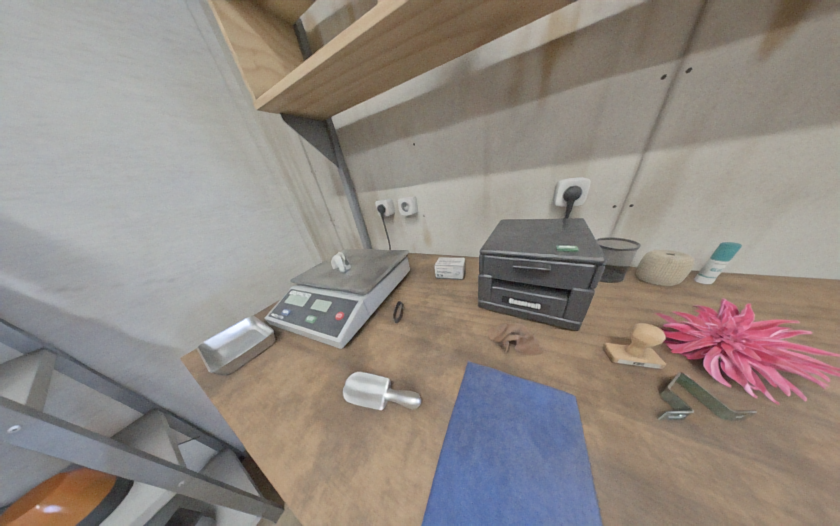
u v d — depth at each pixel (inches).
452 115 20.81
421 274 25.53
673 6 12.31
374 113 24.56
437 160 23.95
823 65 11.19
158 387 28.41
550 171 19.41
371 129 25.84
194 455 32.69
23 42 18.66
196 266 30.55
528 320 15.48
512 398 10.40
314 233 45.50
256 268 37.81
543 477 7.69
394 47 14.23
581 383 10.74
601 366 11.40
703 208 16.04
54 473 22.23
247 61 18.81
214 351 17.68
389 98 22.84
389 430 10.13
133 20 23.60
